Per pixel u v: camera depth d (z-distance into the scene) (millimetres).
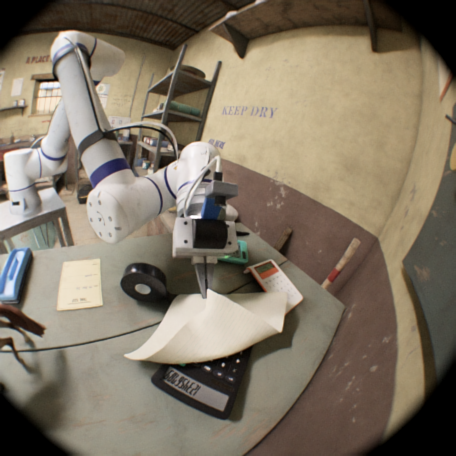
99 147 220
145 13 798
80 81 181
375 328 137
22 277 158
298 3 277
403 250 190
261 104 876
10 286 123
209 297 232
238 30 694
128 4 568
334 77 485
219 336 205
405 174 354
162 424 92
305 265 786
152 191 294
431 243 83
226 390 145
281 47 638
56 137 413
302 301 362
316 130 651
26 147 1041
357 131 491
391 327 101
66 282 221
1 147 708
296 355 224
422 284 73
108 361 146
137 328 215
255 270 395
